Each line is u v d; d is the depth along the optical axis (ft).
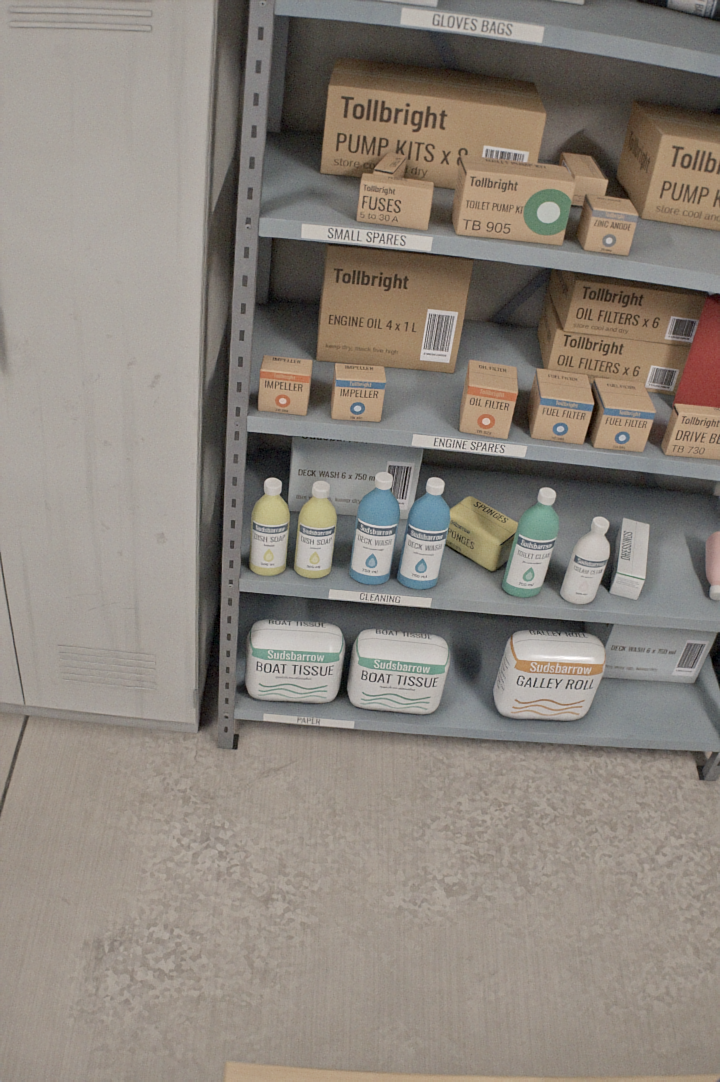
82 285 5.432
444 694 7.874
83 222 5.190
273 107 6.047
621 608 6.869
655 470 6.070
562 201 5.065
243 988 6.390
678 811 7.768
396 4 4.396
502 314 7.039
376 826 7.459
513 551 6.653
